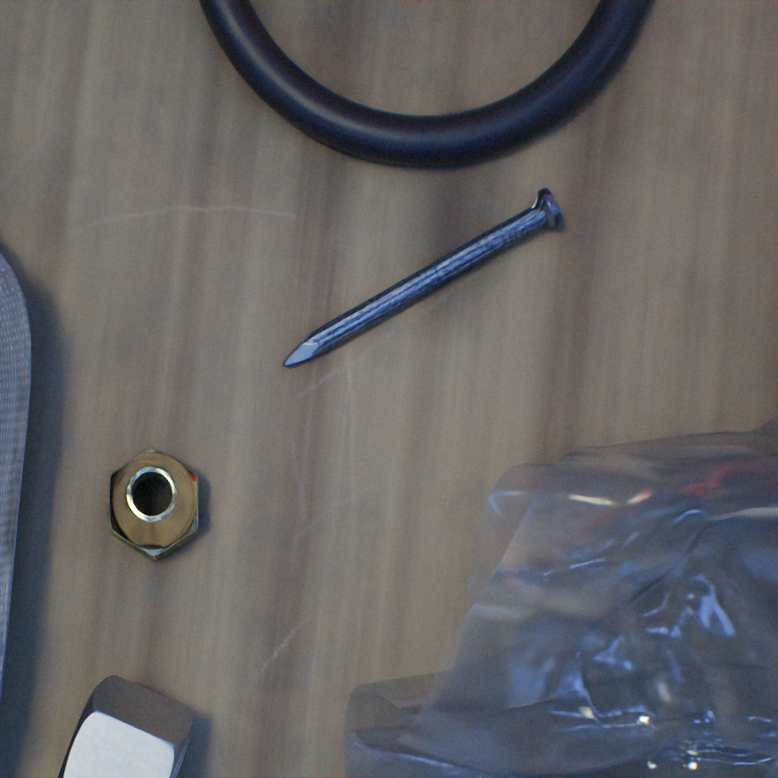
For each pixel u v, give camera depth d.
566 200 0.390
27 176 0.390
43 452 0.386
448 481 0.386
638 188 0.390
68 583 0.385
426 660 0.384
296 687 0.383
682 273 0.389
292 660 0.384
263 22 0.392
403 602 0.384
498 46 0.392
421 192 0.390
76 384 0.387
